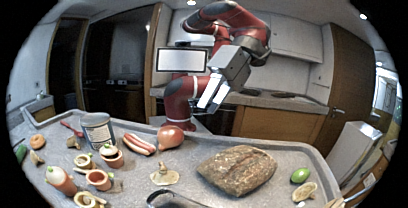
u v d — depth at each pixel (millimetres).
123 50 1243
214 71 294
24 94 539
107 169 280
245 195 244
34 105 608
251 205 210
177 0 966
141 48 1206
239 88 357
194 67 746
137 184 254
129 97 1428
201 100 302
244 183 228
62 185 117
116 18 1101
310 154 368
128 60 1275
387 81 1165
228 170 253
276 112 1203
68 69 2822
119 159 289
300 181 243
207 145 460
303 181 243
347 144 804
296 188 242
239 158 276
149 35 1132
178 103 748
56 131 381
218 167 268
